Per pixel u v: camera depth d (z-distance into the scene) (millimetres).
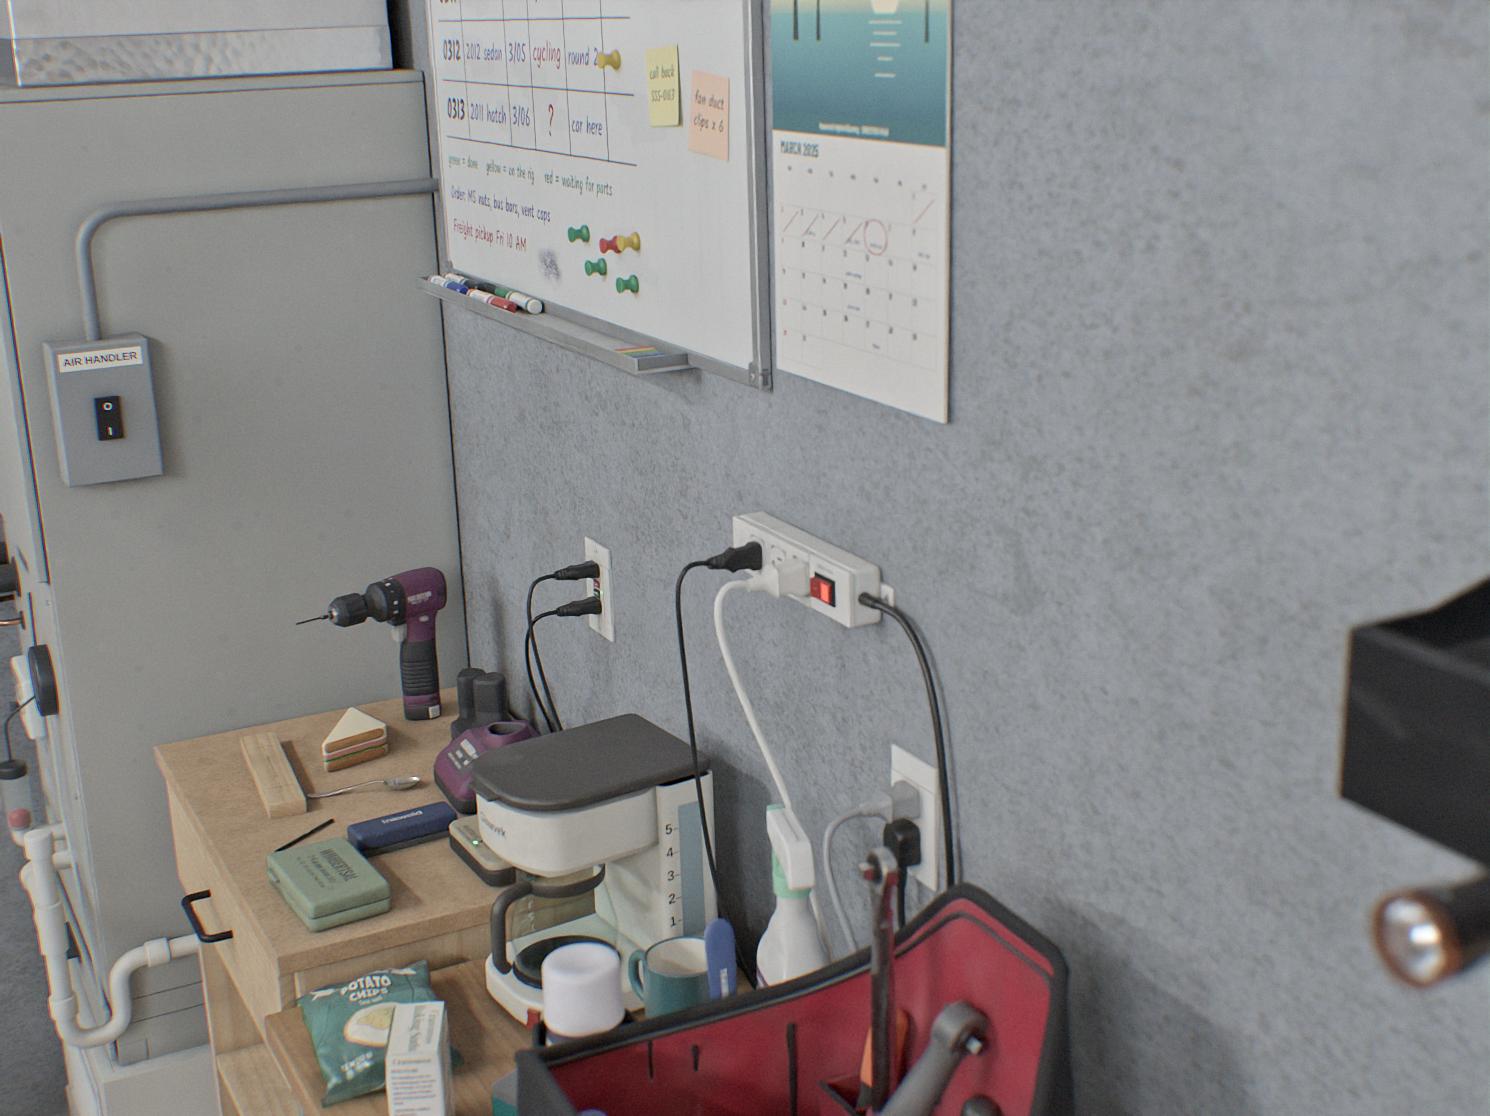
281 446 2556
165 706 2570
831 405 1670
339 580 2641
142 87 2362
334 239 2520
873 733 1697
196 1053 2696
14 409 2387
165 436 2481
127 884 2606
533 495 2405
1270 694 1212
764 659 1875
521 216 2253
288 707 2652
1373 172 1065
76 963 2917
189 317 2457
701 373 1899
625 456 2112
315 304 2530
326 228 2511
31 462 2414
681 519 2001
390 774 2381
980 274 1430
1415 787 774
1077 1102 1493
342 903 1987
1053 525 1397
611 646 2244
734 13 1692
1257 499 1194
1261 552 1198
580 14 2000
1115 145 1263
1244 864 1263
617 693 2251
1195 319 1219
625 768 1859
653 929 1921
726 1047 1517
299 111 2458
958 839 1593
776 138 1668
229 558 2560
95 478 2392
